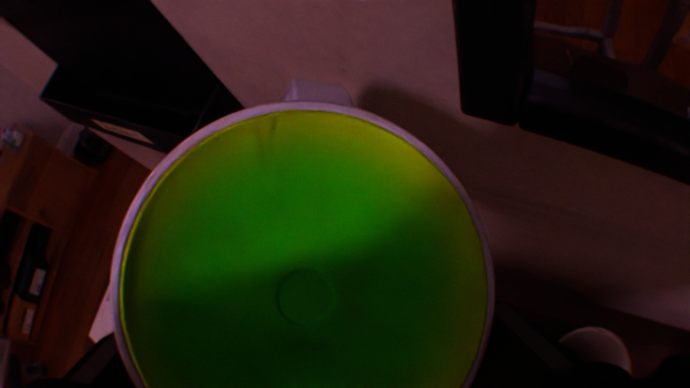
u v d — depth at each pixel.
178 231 0.079
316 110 0.083
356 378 0.089
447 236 0.093
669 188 0.162
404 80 0.186
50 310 1.591
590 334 0.302
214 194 0.083
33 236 1.556
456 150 0.233
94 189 1.750
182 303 0.079
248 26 0.187
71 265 1.637
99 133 0.737
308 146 0.088
